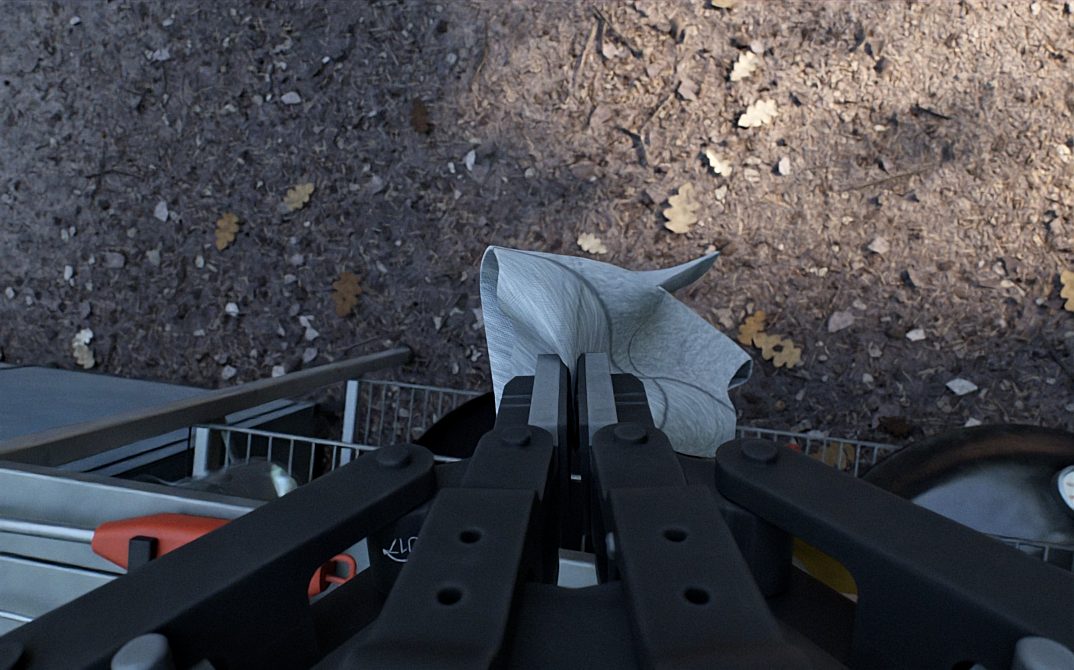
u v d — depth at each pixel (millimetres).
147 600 69
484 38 1116
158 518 313
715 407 206
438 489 96
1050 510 683
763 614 56
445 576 63
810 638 84
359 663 50
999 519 691
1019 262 996
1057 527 673
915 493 738
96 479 340
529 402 124
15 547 341
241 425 911
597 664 59
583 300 143
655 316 217
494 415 876
